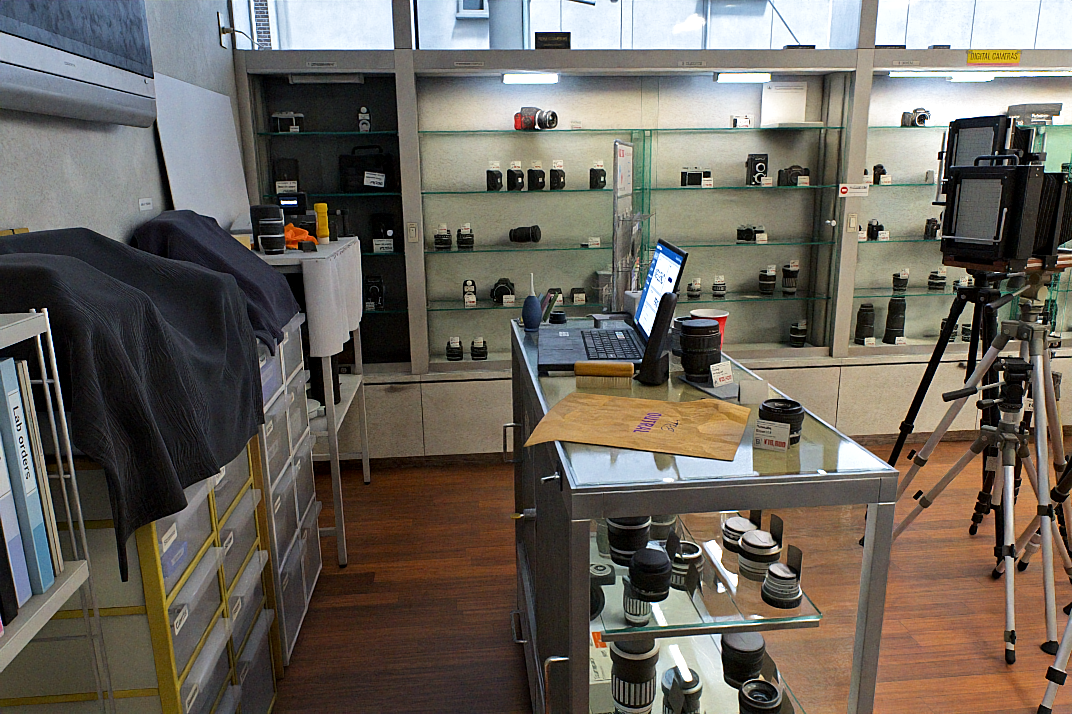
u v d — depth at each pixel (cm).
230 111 293.5
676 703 123.8
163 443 116.6
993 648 216.0
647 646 118.8
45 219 161.4
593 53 316.0
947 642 219.0
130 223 202.9
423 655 216.7
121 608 126.5
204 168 255.6
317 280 237.7
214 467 131.7
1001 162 239.6
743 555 121.0
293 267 239.7
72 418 102.8
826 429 121.0
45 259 114.2
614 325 216.6
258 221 254.7
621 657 118.1
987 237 212.1
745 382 133.9
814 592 245.8
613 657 119.6
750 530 124.5
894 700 195.5
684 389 144.2
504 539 284.4
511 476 343.2
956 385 366.8
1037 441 222.5
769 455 110.4
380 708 195.4
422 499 320.4
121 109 178.4
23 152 154.1
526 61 314.3
